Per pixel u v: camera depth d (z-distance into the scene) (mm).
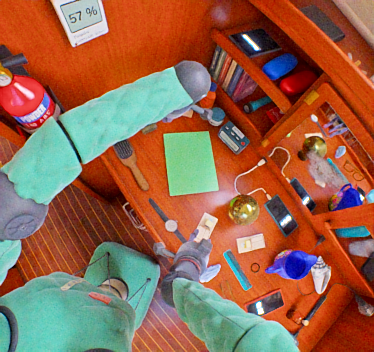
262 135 757
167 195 737
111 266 1193
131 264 1214
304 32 378
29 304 412
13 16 285
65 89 473
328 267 687
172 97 321
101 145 274
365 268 692
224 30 652
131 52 514
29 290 444
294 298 692
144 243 1430
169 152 769
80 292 518
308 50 394
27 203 223
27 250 1282
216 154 803
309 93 475
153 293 1239
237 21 646
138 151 765
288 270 703
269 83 573
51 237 1338
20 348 363
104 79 538
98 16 350
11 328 378
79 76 470
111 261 1201
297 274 651
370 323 594
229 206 659
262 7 413
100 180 1104
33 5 288
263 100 808
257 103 794
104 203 1363
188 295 317
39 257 1284
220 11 559
